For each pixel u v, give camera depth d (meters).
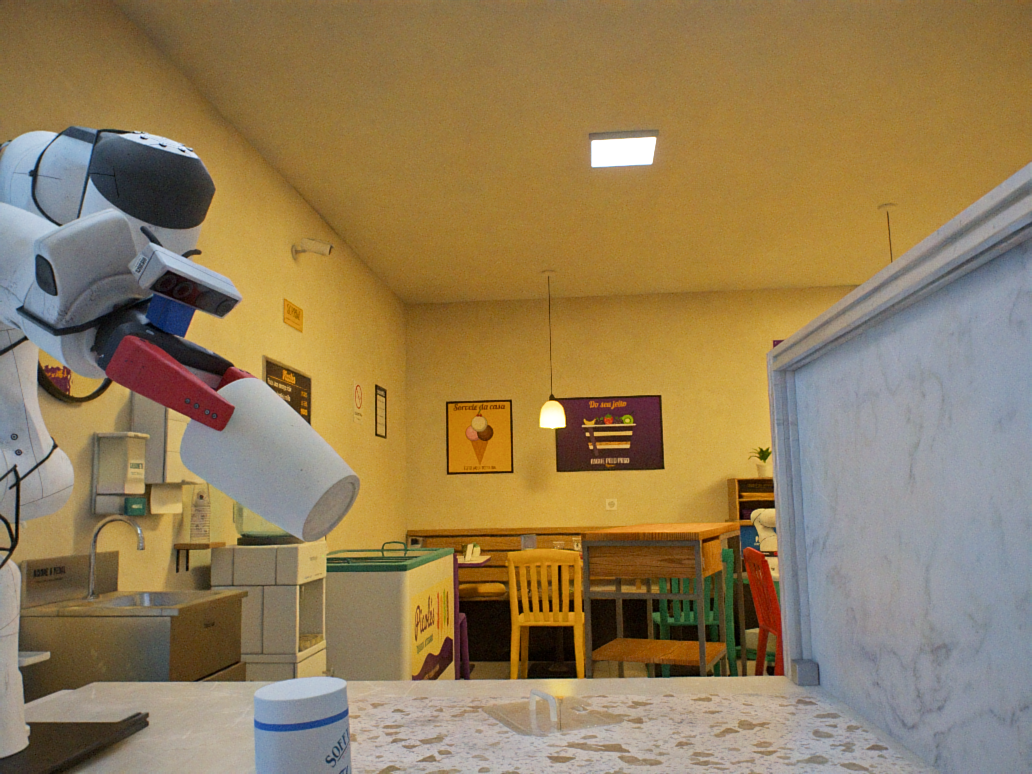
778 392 1.490
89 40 2.448
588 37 2.853
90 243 0.582
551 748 1.066
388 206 4.447
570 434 6.397
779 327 6.362
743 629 4.185
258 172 3.714
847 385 1.219
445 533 6.296
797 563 1.454
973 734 0.860
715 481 6.261
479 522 6.379
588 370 6.451
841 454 1.254
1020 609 0.765
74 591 2.261
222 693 1.422
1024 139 3.743
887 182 4.244
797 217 4.760
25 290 0.610
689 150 3.808
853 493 1.206
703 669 3.268
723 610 3.702
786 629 1.444
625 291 6.391
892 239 5.207
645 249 5.319
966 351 0.857
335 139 3.612
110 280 0.611
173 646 2.029
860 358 1.163
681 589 6.075
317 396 4.427
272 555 2.981
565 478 6.363
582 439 6.384
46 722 1.140
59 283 0.577
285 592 2.960
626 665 5.610
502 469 6.410
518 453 6.419
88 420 2.393
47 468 1.079
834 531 1.295
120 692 1.441
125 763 1.037
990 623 0.821
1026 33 2.865
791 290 6.389
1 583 1.007
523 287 6.206
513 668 4.715
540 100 3.300
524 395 6.471
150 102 2.792
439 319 6.607
